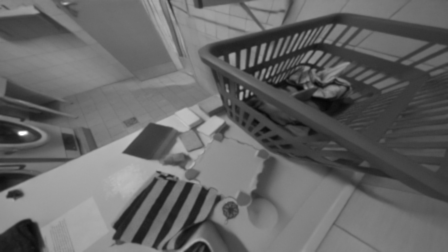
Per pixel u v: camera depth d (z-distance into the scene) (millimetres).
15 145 698
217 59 137
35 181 270
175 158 265
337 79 275
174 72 2029
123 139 336
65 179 273
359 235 167
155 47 1544
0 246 190
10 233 202
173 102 1587
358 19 275
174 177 271
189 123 326
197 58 1178
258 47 221
